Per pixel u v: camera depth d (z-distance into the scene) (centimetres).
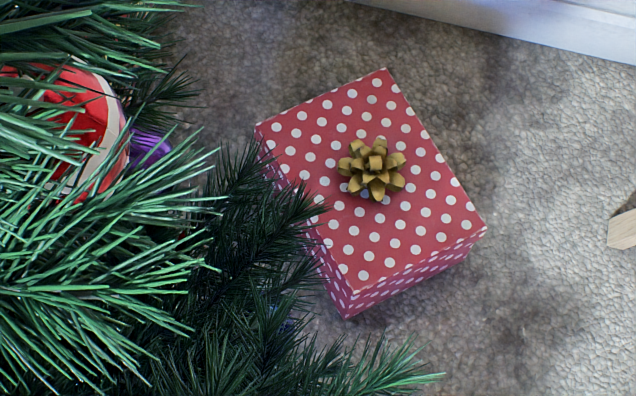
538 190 133.0
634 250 131.2
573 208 132.5
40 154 31.1
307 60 137.1
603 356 125.7
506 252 129.5
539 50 140.7
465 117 136.0
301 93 135.3
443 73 138.1
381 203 120.6
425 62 138.5
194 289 79.0
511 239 130.2
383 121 124.5
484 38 140.7
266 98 134.6
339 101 125.0
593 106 138.3
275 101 134.6
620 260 130.5
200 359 64.4
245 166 84.9
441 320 125.6
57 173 36.4
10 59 14.1
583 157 135.4
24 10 31.8
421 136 124.2
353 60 137.7
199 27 137.6
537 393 123.3
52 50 33.3
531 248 130.0
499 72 138.9
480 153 134.2
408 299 126.3
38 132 14.1
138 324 80.7
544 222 131.5
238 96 134.4
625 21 134.5
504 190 132.6
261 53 137.0
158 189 31.9
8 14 32.8
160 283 29.7
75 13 14.0
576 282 129.0
